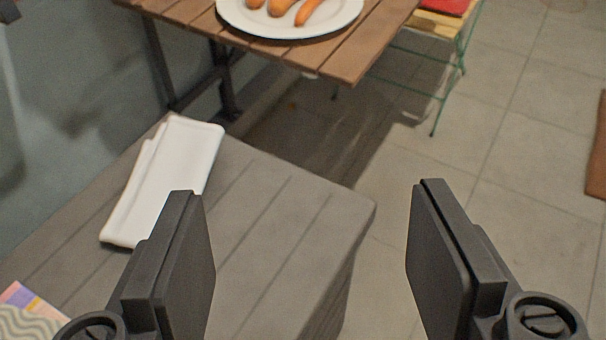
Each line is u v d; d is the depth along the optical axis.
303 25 0.741
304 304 0.609
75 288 0.627
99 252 0.665
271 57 0.710
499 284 0.075
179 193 0.105
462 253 0.082
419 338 1.128
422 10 1.307
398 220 1.362
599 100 1.713
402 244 1.307
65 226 0.696
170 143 0.718
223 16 0.744
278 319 0.595
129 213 0.661
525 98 1.724
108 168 0.774
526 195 1.418
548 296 0.074
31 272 0.644
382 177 1.473
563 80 1.794
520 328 0.068
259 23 0.737
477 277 0.075
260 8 0.779
